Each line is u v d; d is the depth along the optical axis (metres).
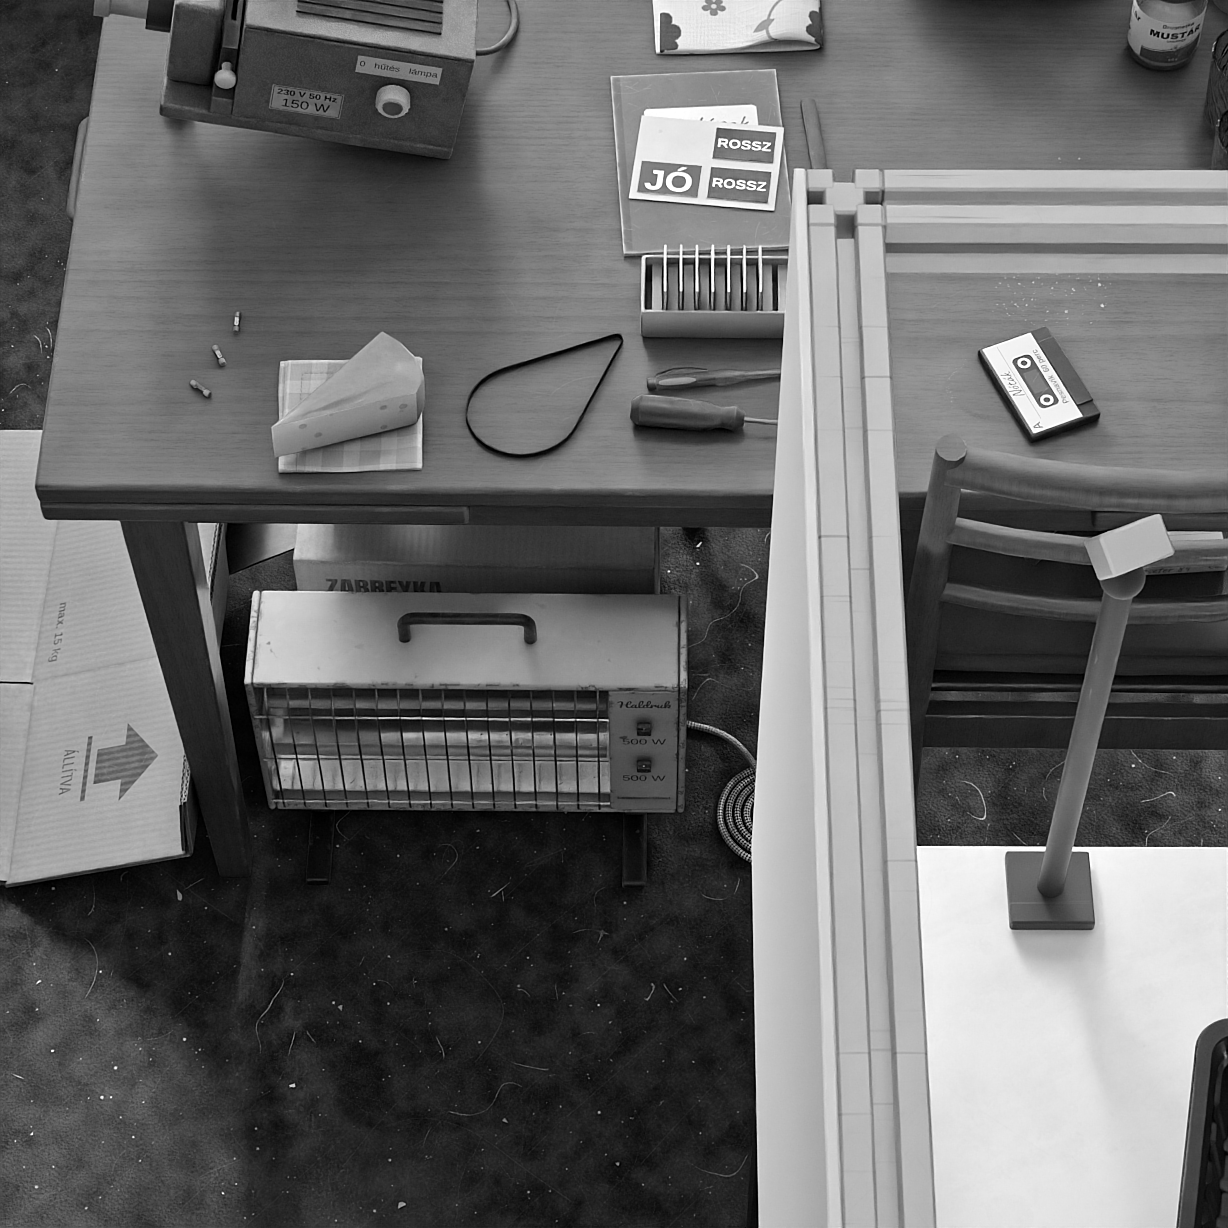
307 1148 2.989
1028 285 2.602
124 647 3.215
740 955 3.104
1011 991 2.188
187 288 2.602
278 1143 2.992
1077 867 2.230
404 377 2.484
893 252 1.641
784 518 1.741
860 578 1.506
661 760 3.048
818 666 1.467
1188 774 3.219
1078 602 2.533
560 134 2.698
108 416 2.528
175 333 2.576
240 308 2.590
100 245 2.629
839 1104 1.343
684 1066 3.036
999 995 2.187
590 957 3.103
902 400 2.535
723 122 2.699
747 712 3.263
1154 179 1.636
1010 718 2.756
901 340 2.570
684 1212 2.952
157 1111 3.011
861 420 1.559
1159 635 2.743
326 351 2.565
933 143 2.691
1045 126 2.702
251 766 3.227
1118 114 2.709
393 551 3.087
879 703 1.456
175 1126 3.002
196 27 2.573
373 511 2.511
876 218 1.622
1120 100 2.718
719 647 3.308
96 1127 3.002
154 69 2.741
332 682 2.941
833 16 2.776
